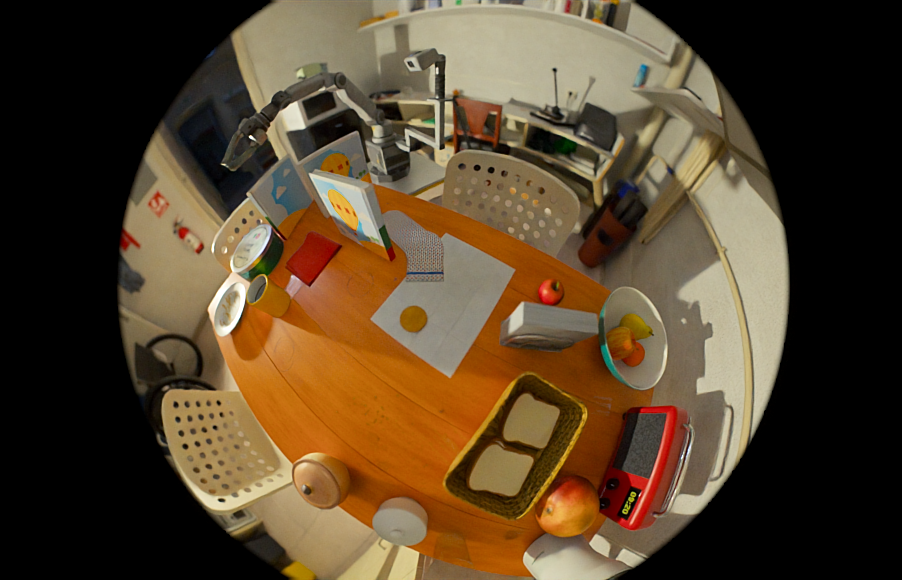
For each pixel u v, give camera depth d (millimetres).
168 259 478
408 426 297
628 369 319
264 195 366
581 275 470
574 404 273
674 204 549
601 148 922
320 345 358
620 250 1162
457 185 657
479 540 169
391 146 768
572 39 542
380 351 364
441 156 1846
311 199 587
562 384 338
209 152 1995
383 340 375
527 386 330
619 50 410
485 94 1329
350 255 474
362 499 208
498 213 703
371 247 460
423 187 914
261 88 581
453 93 1369
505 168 572
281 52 457
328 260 459
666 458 118
